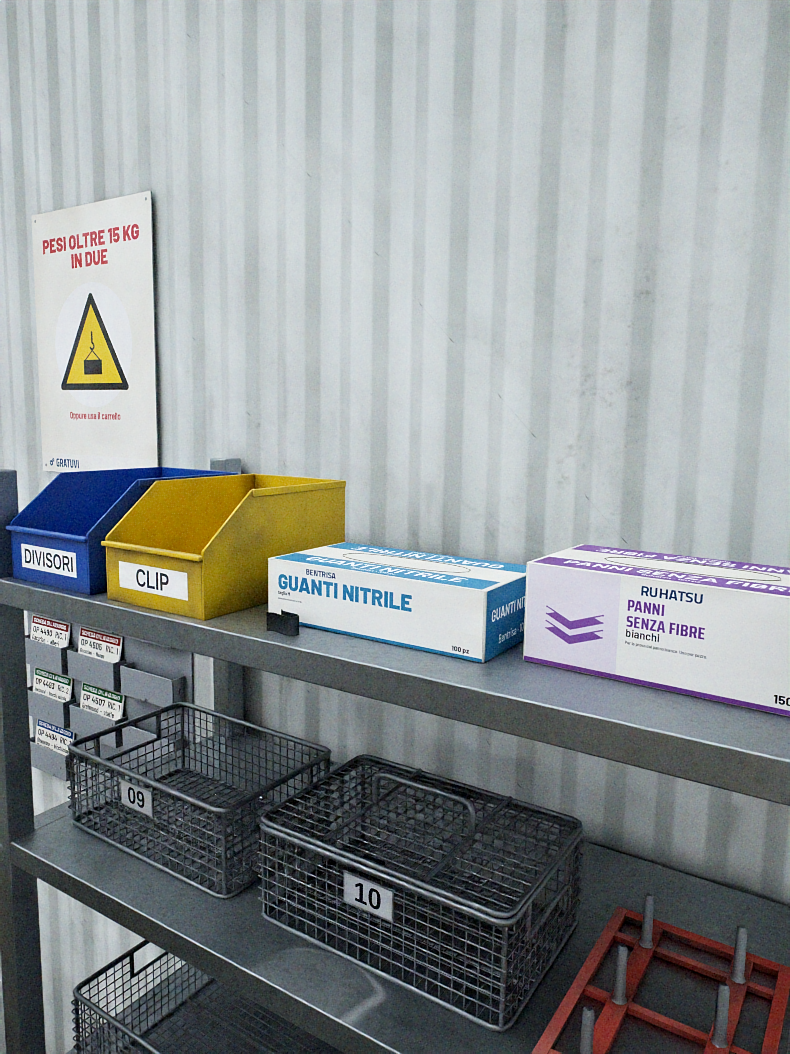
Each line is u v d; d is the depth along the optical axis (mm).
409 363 1092
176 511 905
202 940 799
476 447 1049
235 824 1026
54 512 970
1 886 997
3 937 1008
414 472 1103
